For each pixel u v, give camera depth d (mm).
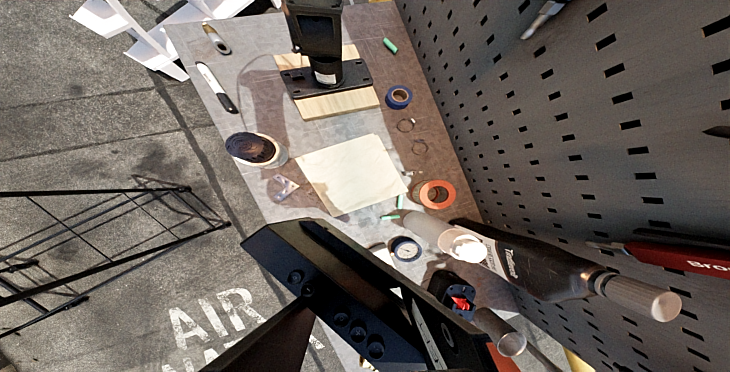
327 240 103
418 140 317
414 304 64
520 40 174
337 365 1187
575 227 202
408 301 73
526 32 156
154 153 988
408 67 322
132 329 994
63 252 935
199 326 1048
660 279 157
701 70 103
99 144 945
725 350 140
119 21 700
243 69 279
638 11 113
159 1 972
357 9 304
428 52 293
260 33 281
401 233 328
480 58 218
